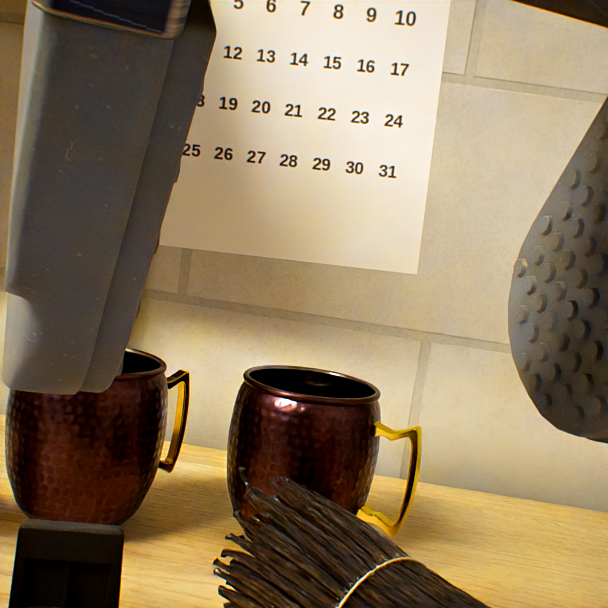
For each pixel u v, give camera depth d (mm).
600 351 124
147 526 573
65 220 81
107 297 88
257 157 735
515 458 750
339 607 385
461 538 630
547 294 137
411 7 711
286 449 526
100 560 282
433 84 717
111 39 70
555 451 747
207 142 737
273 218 740
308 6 717
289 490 462
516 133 718
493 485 755
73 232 82
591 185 131
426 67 716
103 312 90
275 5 719
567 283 133
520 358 140
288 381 609
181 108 76
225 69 729
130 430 519
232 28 724
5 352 98
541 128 716
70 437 507
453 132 722
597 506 750
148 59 72
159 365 560
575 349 129
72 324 89
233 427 554
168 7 69
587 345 127
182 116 77
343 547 411
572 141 716
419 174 727
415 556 586
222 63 728
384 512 659
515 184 723
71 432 506
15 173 79
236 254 748
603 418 122
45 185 78
